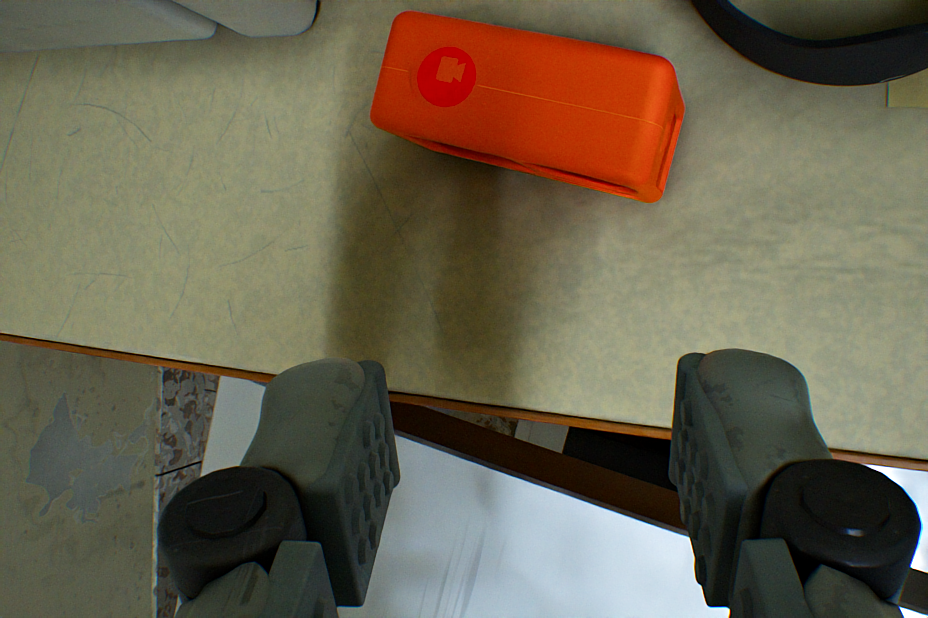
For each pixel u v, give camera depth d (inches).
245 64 10.55
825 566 2.34
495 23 9.41
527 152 7.43
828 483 2.60
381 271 10.00
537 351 9.38
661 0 8.77
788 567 2.38
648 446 29.29
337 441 3.10
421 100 7.72
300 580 2.49
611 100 7.13
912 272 8.03
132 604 42.31
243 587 2.45
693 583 10.24
